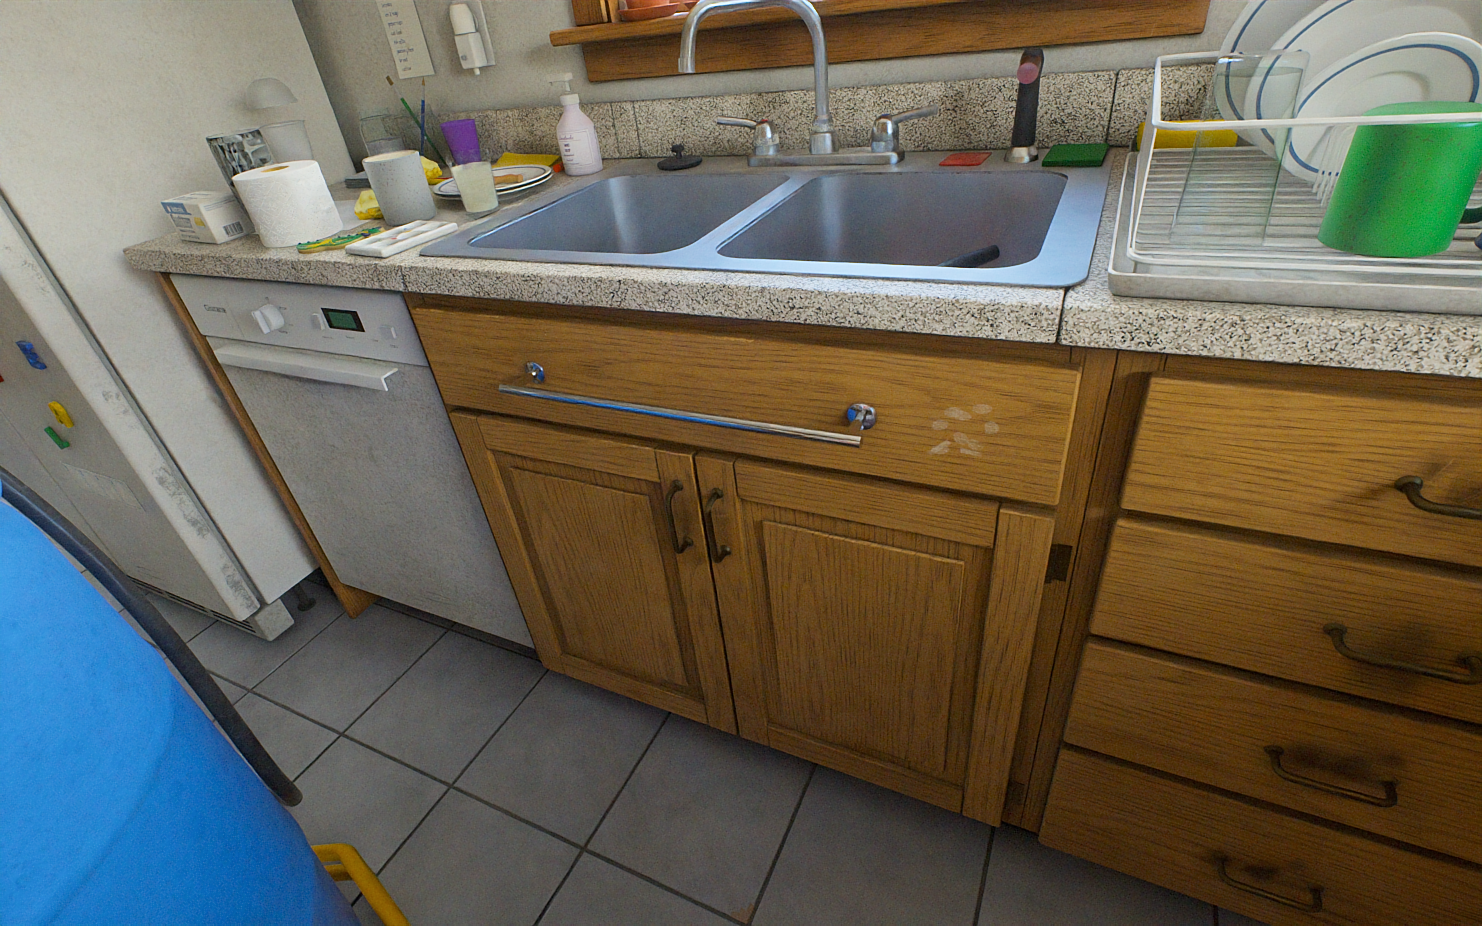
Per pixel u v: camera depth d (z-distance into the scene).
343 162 1.667
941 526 0.803
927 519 0.807
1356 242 0.565
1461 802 0.708
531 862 1.204
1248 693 0.747
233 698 1.585
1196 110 0.984
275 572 1.680
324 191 1.120
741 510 0.940
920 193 1.054
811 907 1.097
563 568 1.191
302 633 1.735
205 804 0.708
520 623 1.414
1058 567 0.787
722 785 1.282
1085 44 1.013
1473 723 0.681
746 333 0.802
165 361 1.410
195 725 0.746
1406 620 0.636
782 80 1.217
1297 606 0.673
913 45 1.093
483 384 1.019
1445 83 0.620
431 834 1.265
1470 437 0.542
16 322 1.261
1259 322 0.553
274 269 1.072
